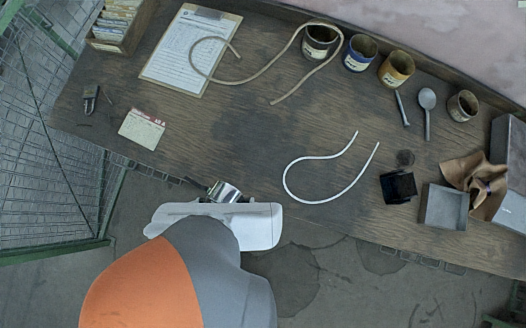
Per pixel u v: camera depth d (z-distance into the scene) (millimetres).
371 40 645
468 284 1368
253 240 353
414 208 635
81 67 720
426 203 608
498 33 467
